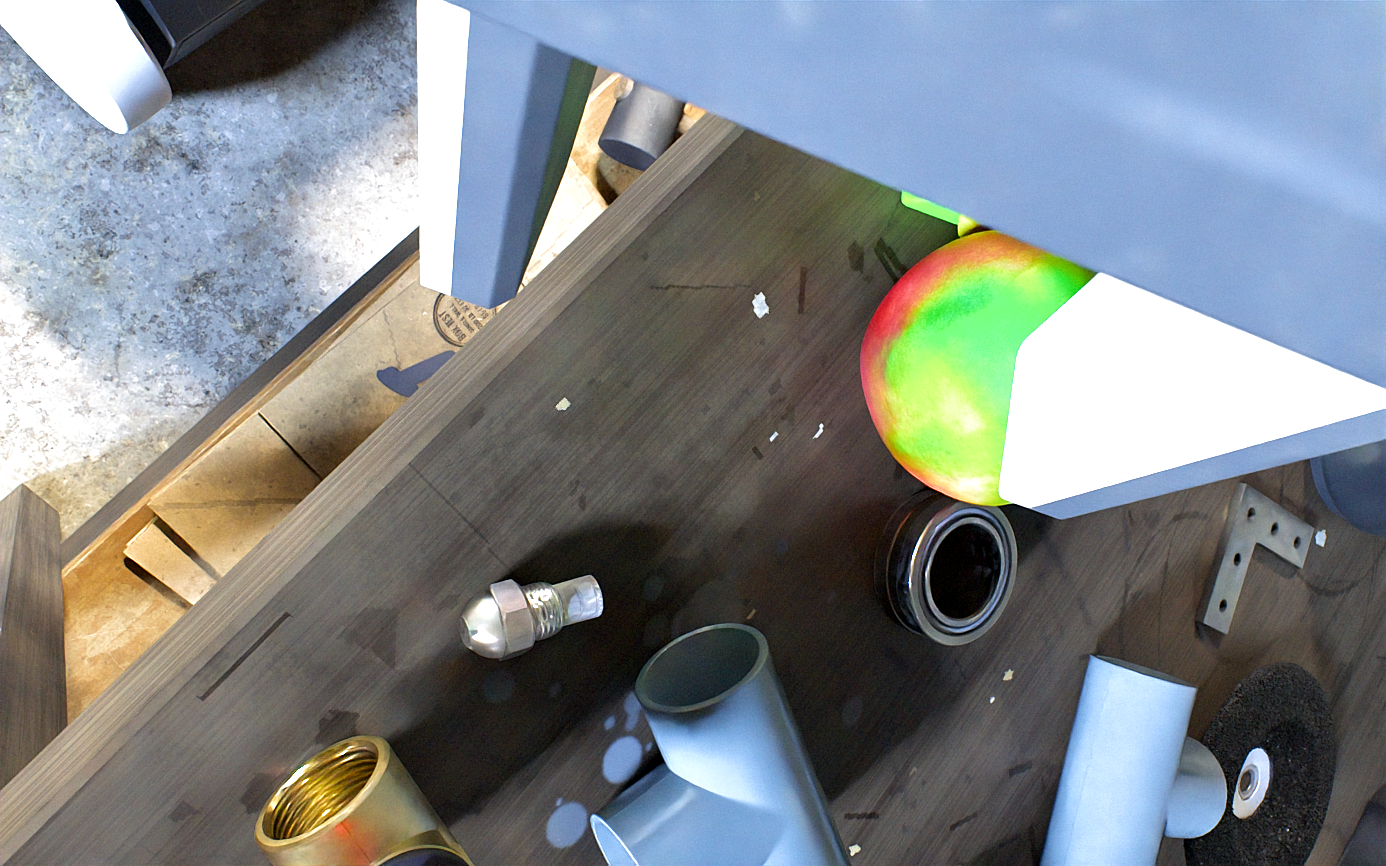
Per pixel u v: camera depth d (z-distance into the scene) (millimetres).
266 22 953
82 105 843
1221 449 85
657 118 844
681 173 287
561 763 276
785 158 297
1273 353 79
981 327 253
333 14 983
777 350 302
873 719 334
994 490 278
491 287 97
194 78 926
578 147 870
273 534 261
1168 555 411
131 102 774
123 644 722
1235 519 426
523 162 74
